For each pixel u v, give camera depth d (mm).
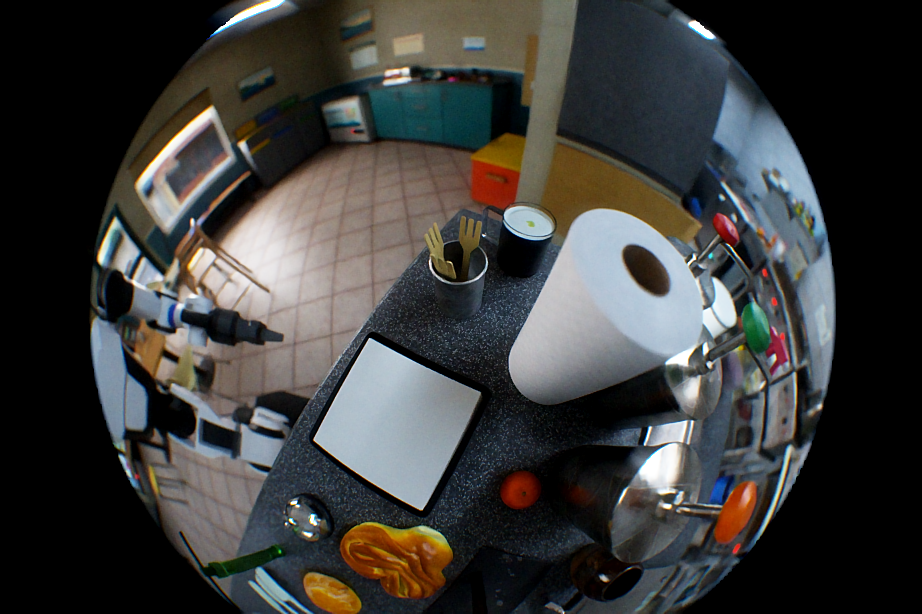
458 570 180
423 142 2511
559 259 154
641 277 151
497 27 1064
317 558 163
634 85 440
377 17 1040
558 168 1023
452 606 135
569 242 133
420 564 161
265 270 1575
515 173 1419
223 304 1419
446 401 264
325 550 176
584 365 150
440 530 216
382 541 176
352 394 265
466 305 327
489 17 954
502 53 1375
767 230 705
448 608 132
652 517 86
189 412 283
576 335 140
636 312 108
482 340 348
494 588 156
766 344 60
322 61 1762
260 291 1468
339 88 2364
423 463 228
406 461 229
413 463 228
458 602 141
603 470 156
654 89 391
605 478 143
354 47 1556
